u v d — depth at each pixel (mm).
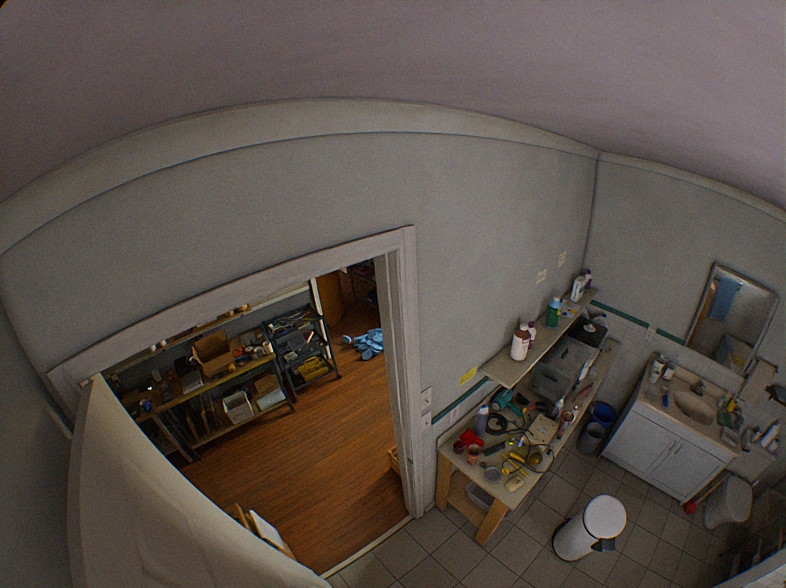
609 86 272
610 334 2177
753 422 1085
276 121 449
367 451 2427
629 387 2141
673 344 1700
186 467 2079
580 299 2005
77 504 139
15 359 170
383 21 170
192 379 2039
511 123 861
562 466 2103
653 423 1570
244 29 132
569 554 1329
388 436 2569
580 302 1966
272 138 467
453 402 1407
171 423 1886
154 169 337
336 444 2492
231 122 388
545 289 1726
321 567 1495
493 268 1193
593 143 1229
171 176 371
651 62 147
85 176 236
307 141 524
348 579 1431
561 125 798
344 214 658
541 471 1280
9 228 131
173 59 128
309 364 3169
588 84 293
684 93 179
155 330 435
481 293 1199
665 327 1731
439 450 1483
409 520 1852
